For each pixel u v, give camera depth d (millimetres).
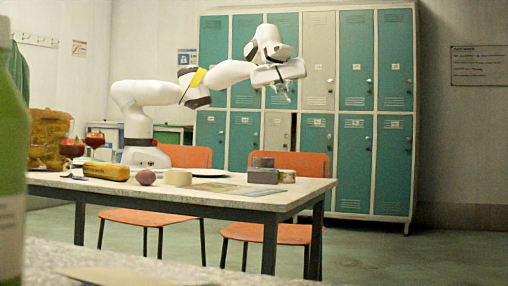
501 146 4411
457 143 4591
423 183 4680
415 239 4184
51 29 5516
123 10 6337
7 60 4835
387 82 4532
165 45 6043
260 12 5130
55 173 2290
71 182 2056
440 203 4582
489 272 3152
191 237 4341
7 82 294
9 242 276
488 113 4500
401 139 4418
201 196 1821
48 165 2326
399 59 4509
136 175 2055
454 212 4514
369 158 4518
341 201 4574
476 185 4464
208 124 5225
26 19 5221
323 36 4835
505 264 3301
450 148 4614
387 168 4438
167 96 2368
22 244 287
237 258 3715
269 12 5090
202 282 398
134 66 6183
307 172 2779
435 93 4738
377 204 4433
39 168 2438
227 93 5179
